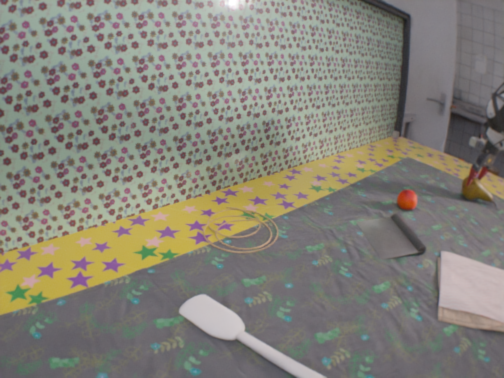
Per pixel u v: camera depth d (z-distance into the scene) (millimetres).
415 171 1032
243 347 445
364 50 1083
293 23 850
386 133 1379
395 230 684
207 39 728
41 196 646
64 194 673
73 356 421
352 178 974
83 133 653
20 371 383
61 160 646
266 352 420
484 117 2298
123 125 695
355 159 1125
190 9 678
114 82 651
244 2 743
